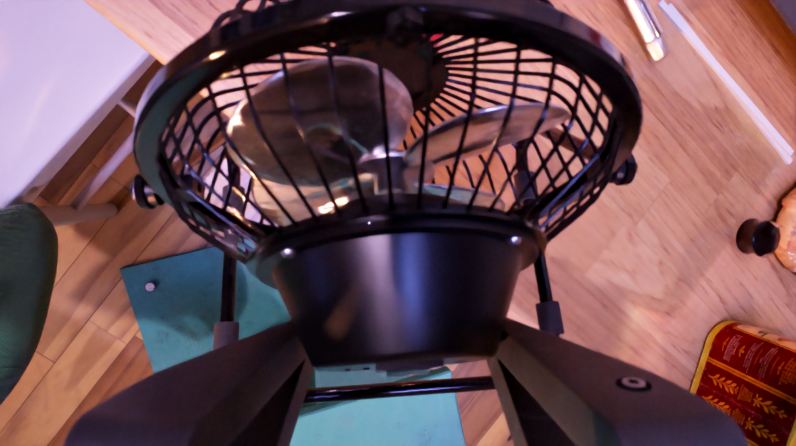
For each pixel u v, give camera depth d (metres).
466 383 0.189
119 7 0.231
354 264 0.095
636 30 0.290
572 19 0.081
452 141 0.112
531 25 0.076
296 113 0.079
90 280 0.926
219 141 0.191
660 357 0.330
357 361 0.098
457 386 0.189
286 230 0.099
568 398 0.082
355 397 0.187
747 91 0.314
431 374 0.371
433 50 0.134
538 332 0.115
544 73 0.136
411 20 0.069
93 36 0.475
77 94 0.480
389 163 0.083
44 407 0.940
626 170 0.134
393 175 0.130
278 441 0.107
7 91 0.466
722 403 0.311
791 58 0.318
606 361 0.093
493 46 0.273
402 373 0.105
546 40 0.079
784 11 0.272
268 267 0.111
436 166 0.136
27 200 0.534
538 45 0.080
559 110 0.105
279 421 0.111
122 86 0.496
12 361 0.377
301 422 0.350
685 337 0.332
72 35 0.471
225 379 0.087
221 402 0.077
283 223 0.163
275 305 0.997
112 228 0.921
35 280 0.445
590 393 0.079
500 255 0.103
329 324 0.100
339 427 0.357
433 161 0.130
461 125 0.103
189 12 0.237
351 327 0.097
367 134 0.116
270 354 0.101
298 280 0.103
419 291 0.095
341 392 0.186
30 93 0.470
